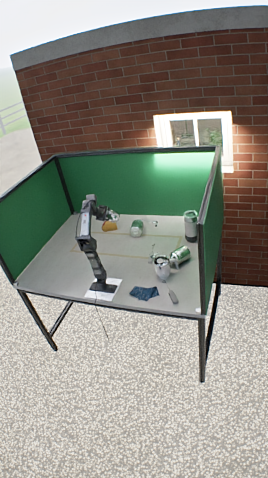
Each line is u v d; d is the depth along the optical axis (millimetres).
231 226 2600
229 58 1811
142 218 2661
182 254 2023
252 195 2359
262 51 1704
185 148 2177
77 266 2252
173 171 2356
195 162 2247
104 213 1922
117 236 2494
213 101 2032
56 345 2673
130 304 1840
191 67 1937
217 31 1726
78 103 2386
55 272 2236
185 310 1719
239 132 2100
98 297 1926
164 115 2359
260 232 2531
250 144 2123
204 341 1827
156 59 1980
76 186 2766
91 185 2703
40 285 2136
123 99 2248
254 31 1642
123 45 1986
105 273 1939
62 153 2740
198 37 1793
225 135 2287
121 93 2223
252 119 2008
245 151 2169
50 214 2634
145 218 2652
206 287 1531
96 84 2238
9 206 2144
